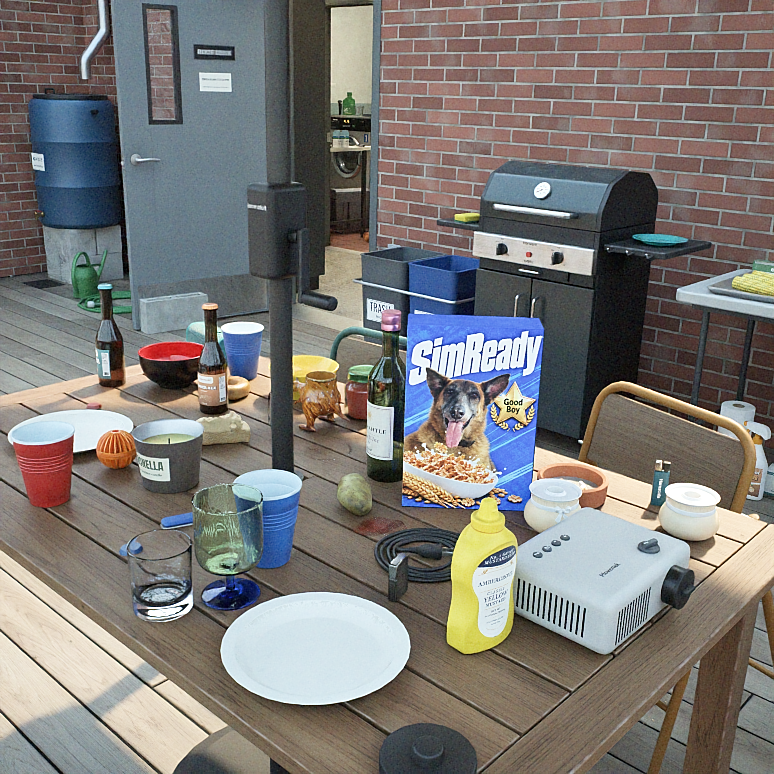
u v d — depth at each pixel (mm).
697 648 1115
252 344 2045
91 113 6054
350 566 1284
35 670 2217
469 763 892
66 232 6264
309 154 6073
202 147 5177
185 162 5138
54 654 2280
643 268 3616
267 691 990
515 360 1384
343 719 973
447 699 1010
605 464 2003
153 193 5071
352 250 7973
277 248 1394
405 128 4683
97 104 6086
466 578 1052
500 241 3563
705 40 3542
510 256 3546
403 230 4848
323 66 5983
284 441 1527
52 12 6351
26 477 1417
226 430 1700
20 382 4309
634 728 2067
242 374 2069
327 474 1586
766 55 3400
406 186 4765
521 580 1137
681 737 2041
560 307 3478
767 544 1378
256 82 5274
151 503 1460
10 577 2626
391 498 1500
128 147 4915
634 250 3247
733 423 1750
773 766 1960
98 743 1978
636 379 3809
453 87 4418
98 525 1384
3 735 1994
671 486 1416
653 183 3510
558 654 1095
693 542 1378
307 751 925
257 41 5209
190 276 5348
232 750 1856
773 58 3386
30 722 2037
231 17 5075
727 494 1752
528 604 1137
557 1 3938
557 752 933
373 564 1291
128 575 1246
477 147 4398
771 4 3349
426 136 4600
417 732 933
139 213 5053
